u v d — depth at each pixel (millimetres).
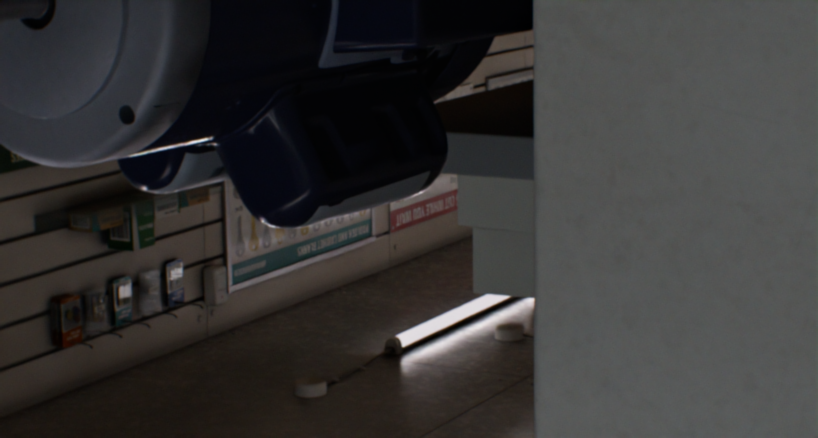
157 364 4731
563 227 470
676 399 463
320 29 924
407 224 5924
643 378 467
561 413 480
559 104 465
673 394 463
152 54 835
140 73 841
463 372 4611
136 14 836
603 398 473
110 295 4600
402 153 994
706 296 454
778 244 442
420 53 1003
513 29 978
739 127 442
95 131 863
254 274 5163
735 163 444
